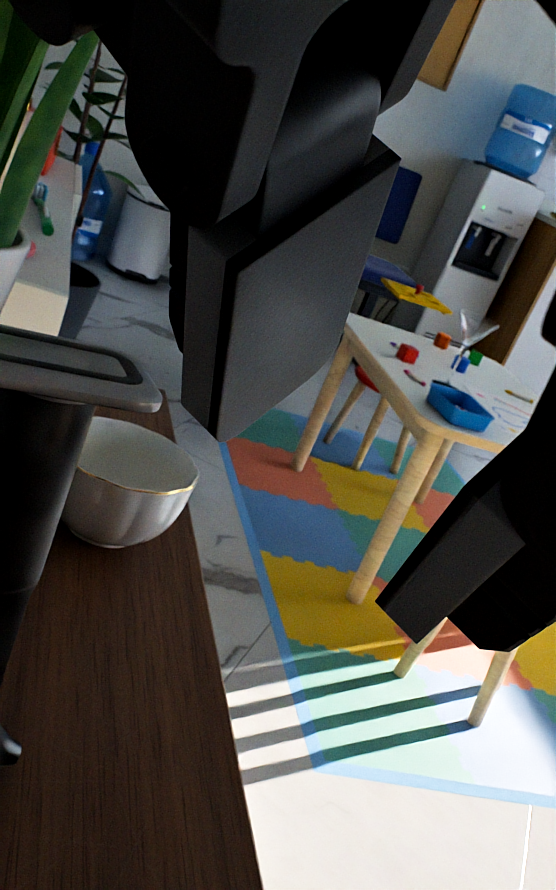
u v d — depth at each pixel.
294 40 0.059
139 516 0.531
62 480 0.309
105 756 0.408
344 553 2.312
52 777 0.386
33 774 0.384
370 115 0.080
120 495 0.519
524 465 0.063
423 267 4.366
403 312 4.448
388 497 2.775
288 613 1.950
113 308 3.489
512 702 1.974
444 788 1.632
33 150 0.573
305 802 1.470
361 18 0.076
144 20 0.065
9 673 0.432
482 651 2.126
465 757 1.731
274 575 2.074
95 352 0.312
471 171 4.153
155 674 0.470
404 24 0.073
